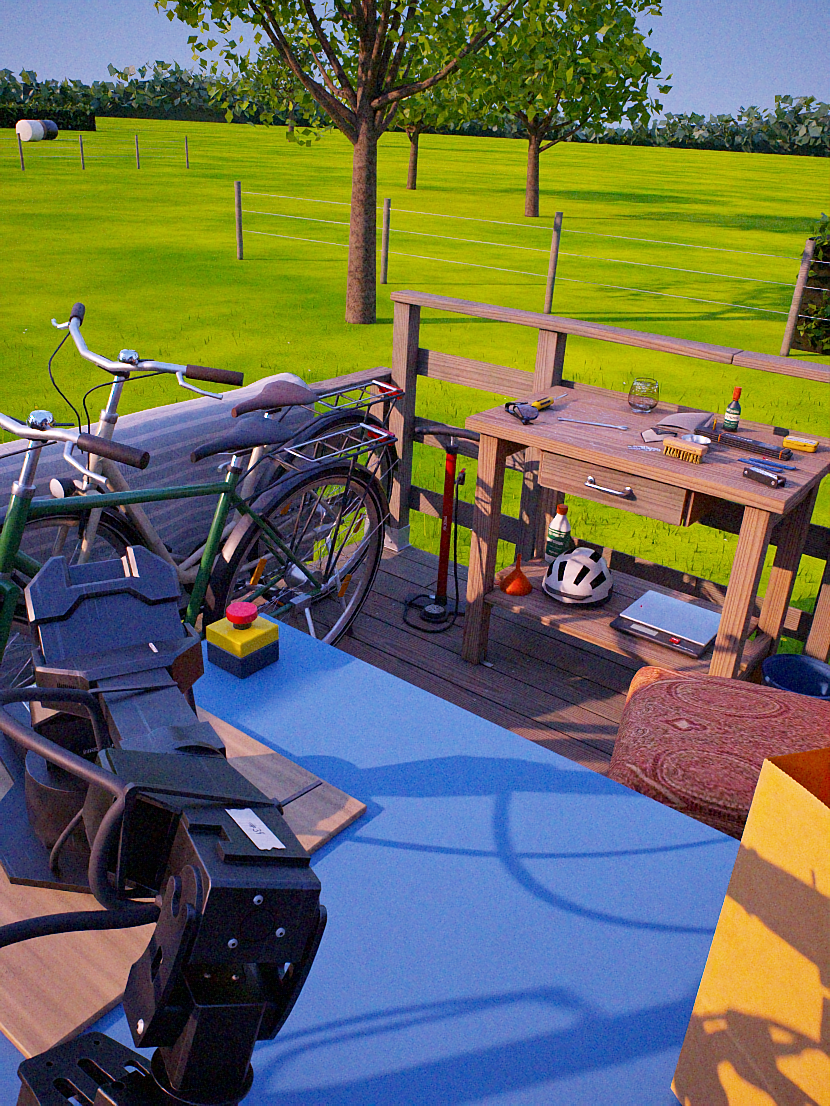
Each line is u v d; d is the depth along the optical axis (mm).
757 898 589
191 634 603
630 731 1793
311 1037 728
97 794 393
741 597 2287
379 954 805
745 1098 617
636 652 2538
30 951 777
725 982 628
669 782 1662
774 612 2676
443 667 2891
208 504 2827
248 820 371
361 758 1052
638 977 796
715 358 2629
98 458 2210
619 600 2817
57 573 598
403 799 992
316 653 1254
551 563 2834
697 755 1702
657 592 2880
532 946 821
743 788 1636
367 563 2864
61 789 843
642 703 1873
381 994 768
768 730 1763
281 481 2285
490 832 952
